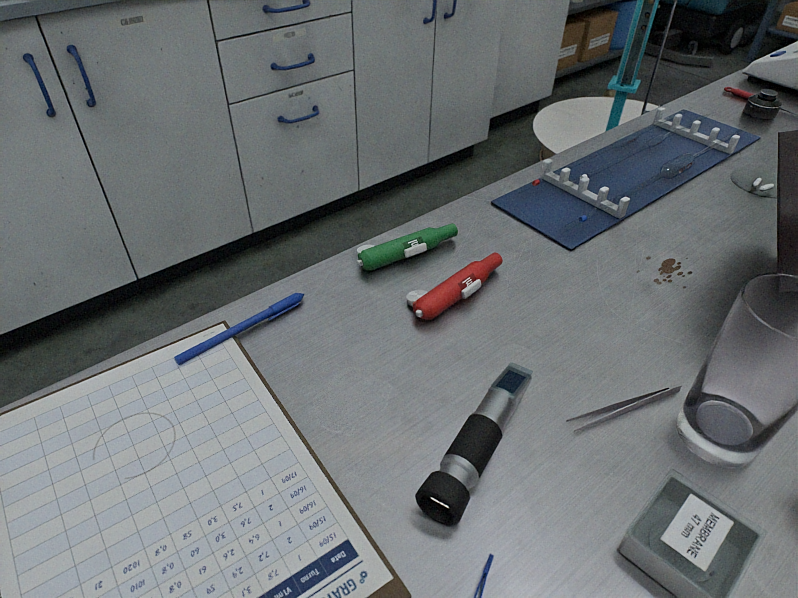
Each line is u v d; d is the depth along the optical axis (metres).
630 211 0.712
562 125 2.308
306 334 0.553
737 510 0.422
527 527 0.411
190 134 1.617
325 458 0.452
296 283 0.610
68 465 0.440
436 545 0.400
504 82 2.568
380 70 1.920
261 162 1.816
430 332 0.557
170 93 1.521
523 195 0.738
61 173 1.455
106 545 0.394
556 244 0.666
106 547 0.393
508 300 0.593
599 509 0.422
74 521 0.407
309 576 0.380
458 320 0.570
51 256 1.552
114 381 0.502
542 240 0.672
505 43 2.437
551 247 0.662
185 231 1.775
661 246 0.665
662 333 0.559
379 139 2.084
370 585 0.376
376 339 0.549
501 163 2.538
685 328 0.564
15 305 1.562
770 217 0.712
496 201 0.726
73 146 1.439
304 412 0.485
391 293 0.599
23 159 1.383
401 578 0.384
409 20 1.886
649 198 0.735
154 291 1.879
